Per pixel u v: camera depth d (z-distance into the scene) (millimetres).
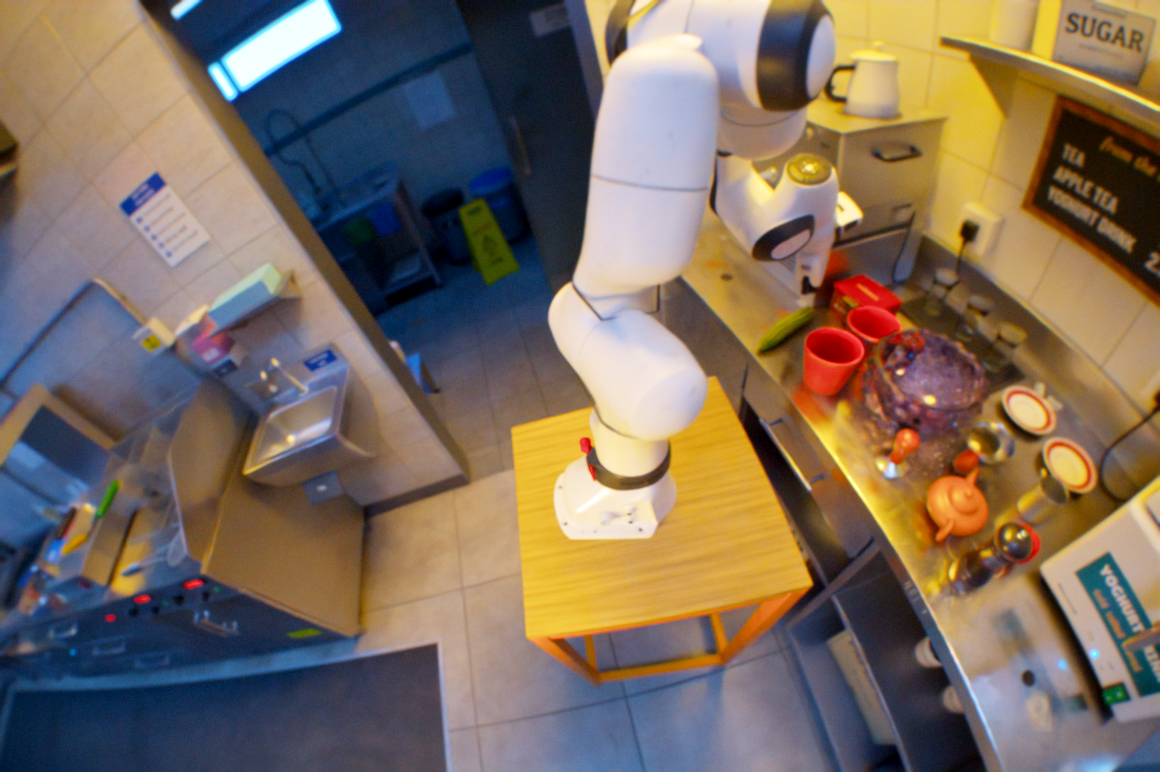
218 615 1312
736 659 1210
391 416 1634
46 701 2325
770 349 797
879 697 659
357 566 1846
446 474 1977
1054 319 442
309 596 1467
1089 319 366
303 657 1806
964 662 377
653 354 378
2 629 1523
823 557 866
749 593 554
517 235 3383
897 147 523
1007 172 427
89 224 861
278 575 1351
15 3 394
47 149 677
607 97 274
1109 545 243
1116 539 232
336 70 2470
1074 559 299
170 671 2044
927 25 414
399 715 1502
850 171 570
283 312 1215
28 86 547
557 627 634
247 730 1668
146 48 598
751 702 1118
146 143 760
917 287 723
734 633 1258
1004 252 508
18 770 1999
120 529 1326
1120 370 325
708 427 738
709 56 247
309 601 1457
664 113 251
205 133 785
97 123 682
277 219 994
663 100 246
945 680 602
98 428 1423
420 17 2269
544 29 1369
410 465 1889
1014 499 440
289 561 1429
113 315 1087
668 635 1340
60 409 1190
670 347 380
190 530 1062
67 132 668
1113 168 222
